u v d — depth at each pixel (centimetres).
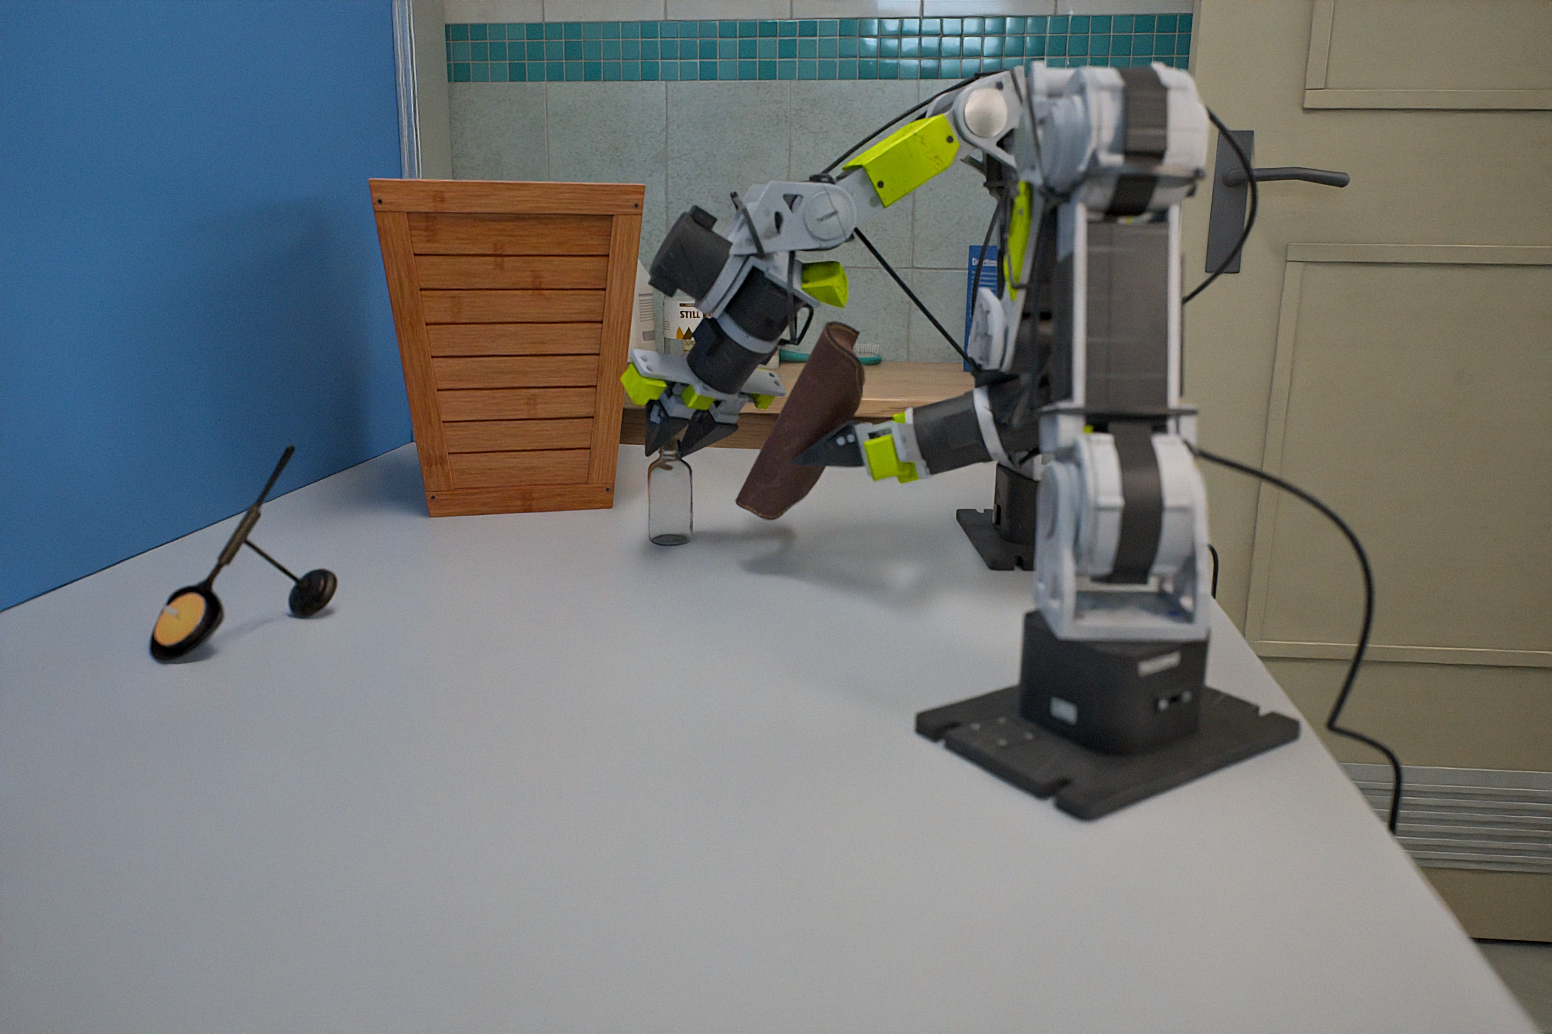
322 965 44.5
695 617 84.3
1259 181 138.0
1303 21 138.4
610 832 54.5
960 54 180.6
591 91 190.3
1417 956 45.9
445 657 76.0
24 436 85.3
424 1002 42.5
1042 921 47.9
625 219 107.1
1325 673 156.7
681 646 78.5
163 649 76.0
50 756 61.5
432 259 104.4
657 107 189.3
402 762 61.2
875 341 192.7
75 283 89.7
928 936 46.8
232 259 109.7
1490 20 136.7
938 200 186.0
